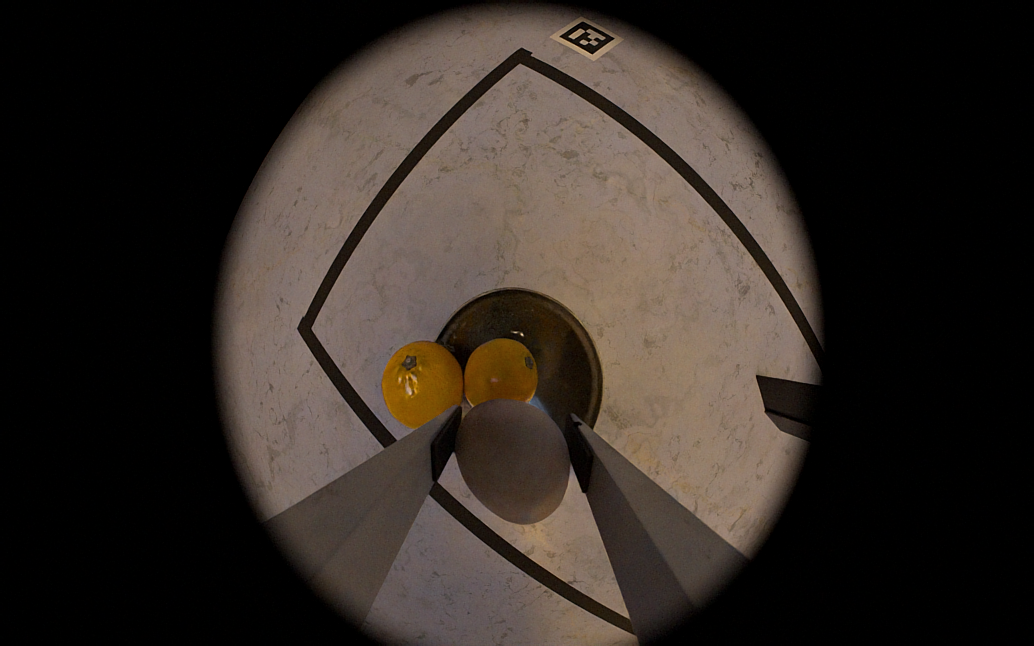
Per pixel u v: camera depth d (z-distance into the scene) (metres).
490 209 0.200
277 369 0.226
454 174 0.203
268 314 0.227
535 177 0.196
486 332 0.193
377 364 0.211
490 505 0.065
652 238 0.188
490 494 0.063
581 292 0.194
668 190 0.185
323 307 0.217
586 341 0.171
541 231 0.196
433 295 0.205
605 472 0.050
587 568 0.196
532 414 0.072
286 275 0.223
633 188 0.188
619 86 0.186
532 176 0.196
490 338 0.195
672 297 0.187
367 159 0.212
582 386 0.178
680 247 0.185
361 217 0.212
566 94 0.192
